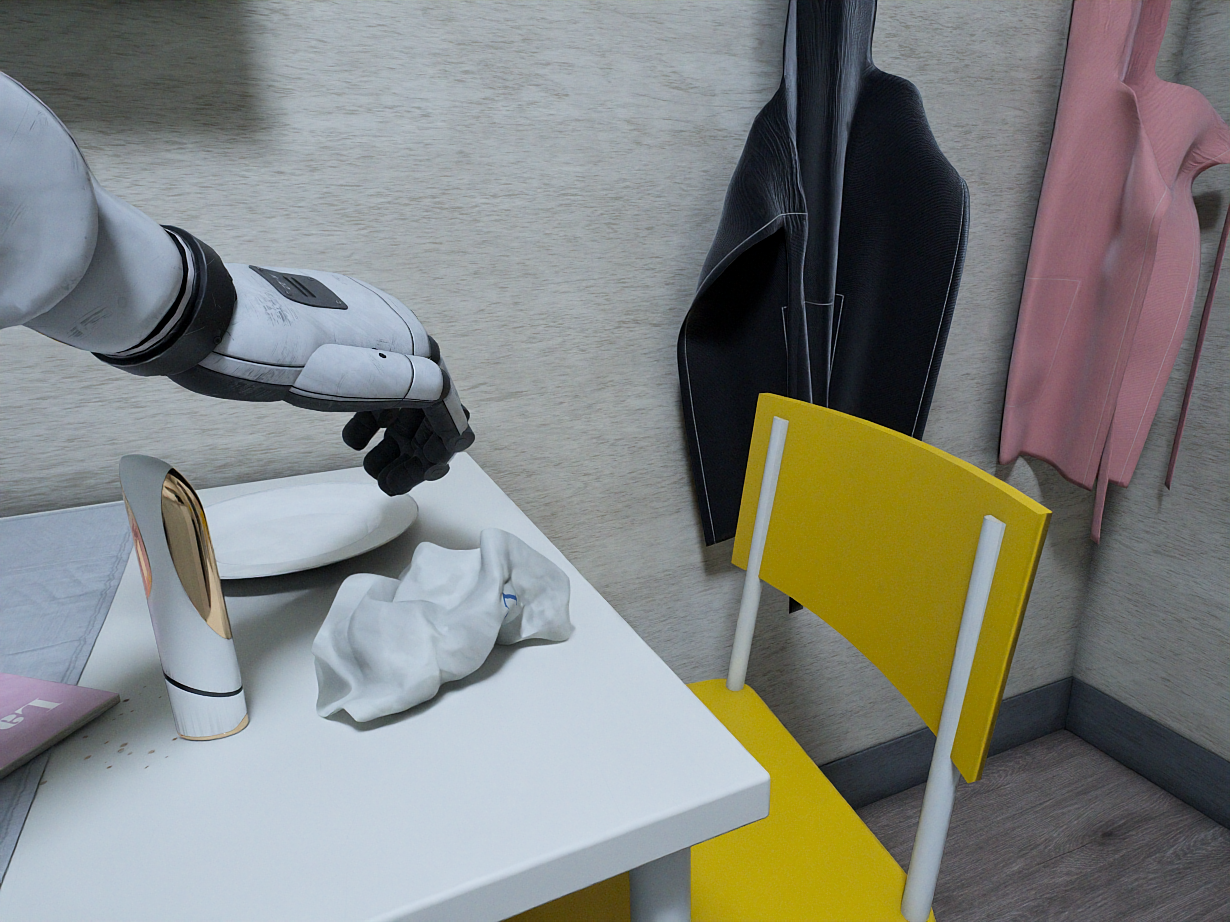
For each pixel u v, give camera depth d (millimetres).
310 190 762
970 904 1172
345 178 772
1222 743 1295
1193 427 1260
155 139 702
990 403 1234
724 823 361
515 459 925
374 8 745
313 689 443
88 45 667
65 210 257
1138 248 1027
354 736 401
